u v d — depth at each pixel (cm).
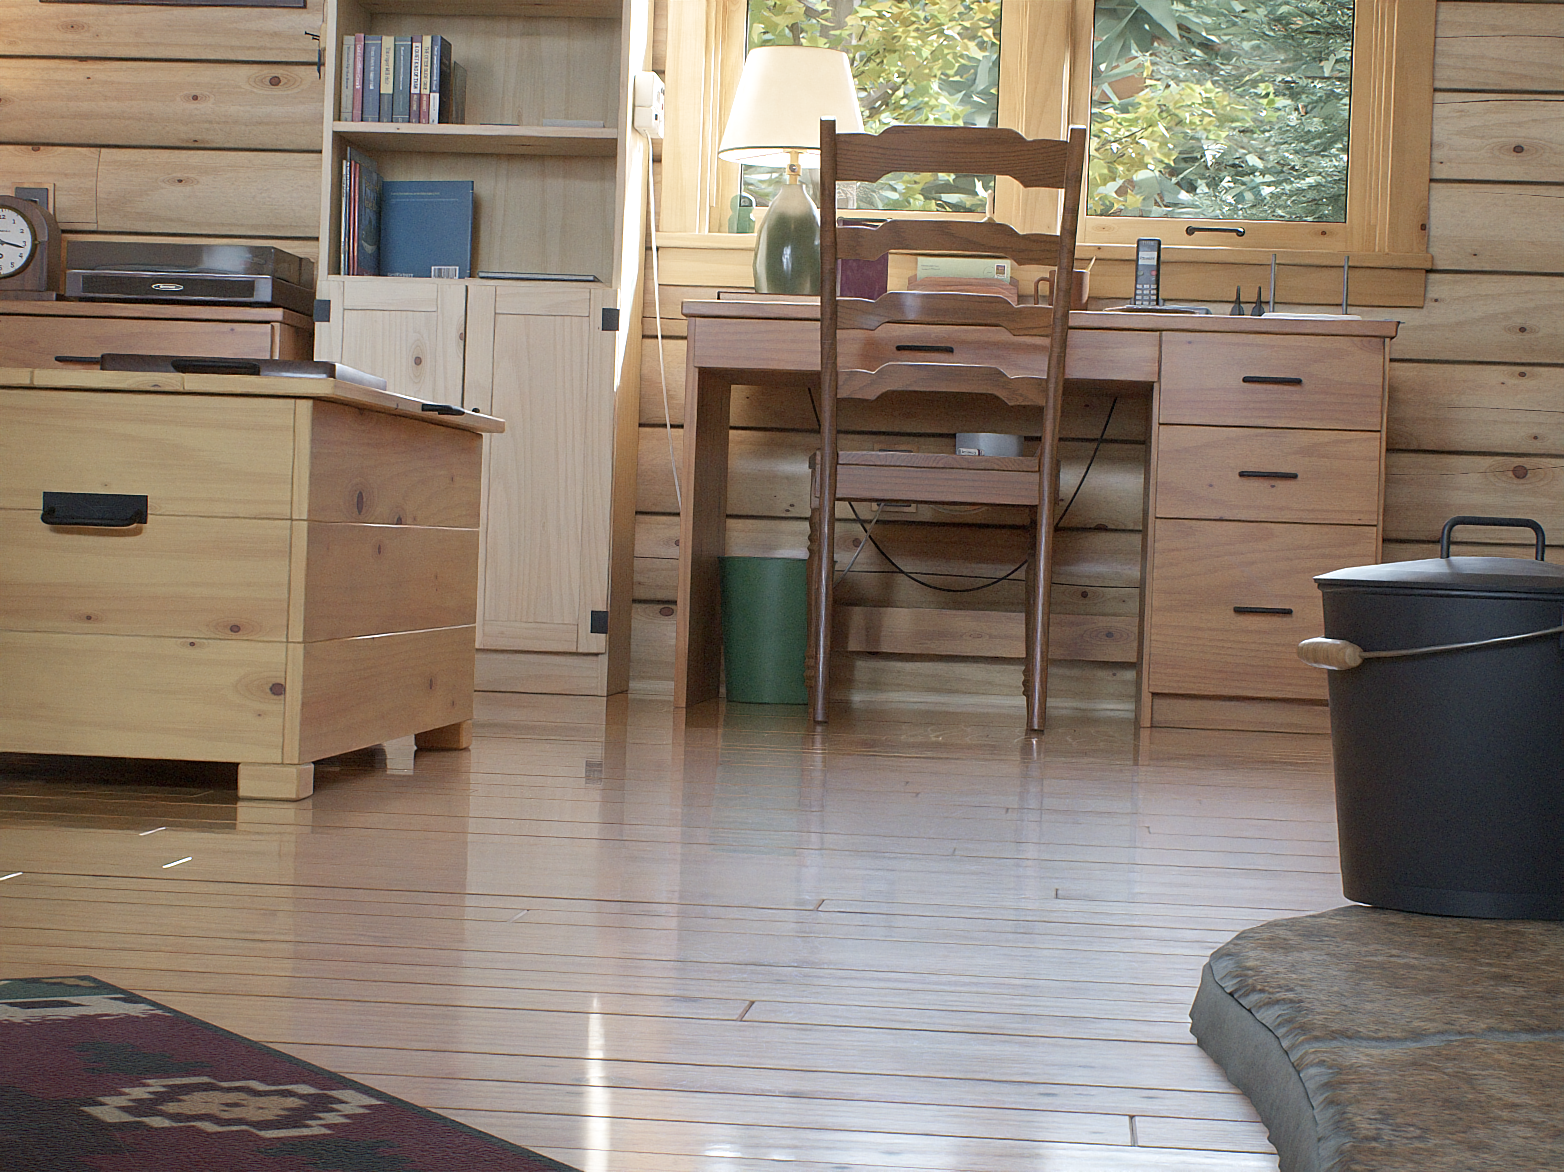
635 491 634.5
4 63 649.5
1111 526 629.1
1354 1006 182.0
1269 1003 183.2
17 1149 146.9
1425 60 618.2
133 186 645.7
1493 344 620.5
